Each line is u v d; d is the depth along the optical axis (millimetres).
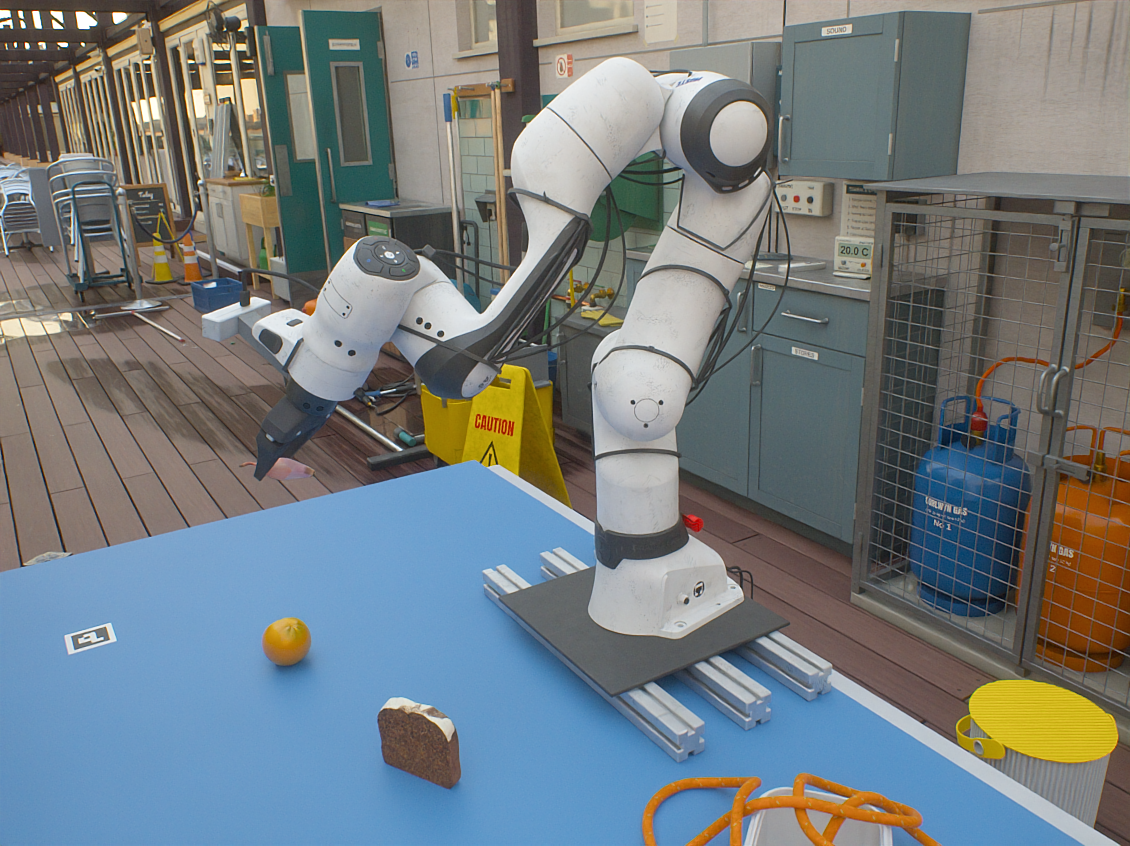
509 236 4937
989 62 2618
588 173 1025
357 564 1586
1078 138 2453
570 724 1151
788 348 3013
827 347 2875
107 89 16172
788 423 3085
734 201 1098
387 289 958
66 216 8156
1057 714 1850
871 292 2495
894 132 2587
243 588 1518
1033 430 2724
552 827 986
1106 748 1750
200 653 1336
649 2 3780
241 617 1429
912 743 1094
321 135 5978
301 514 1796
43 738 1161
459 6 5162
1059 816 980
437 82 5514
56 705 1227
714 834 920
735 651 1287
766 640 1241
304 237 7089
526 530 1691
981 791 1015
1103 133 2397
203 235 11412
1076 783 1746
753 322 3137
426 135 5782
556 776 1062
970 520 2500
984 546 2513
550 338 4981
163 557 1638
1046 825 964
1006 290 2710
